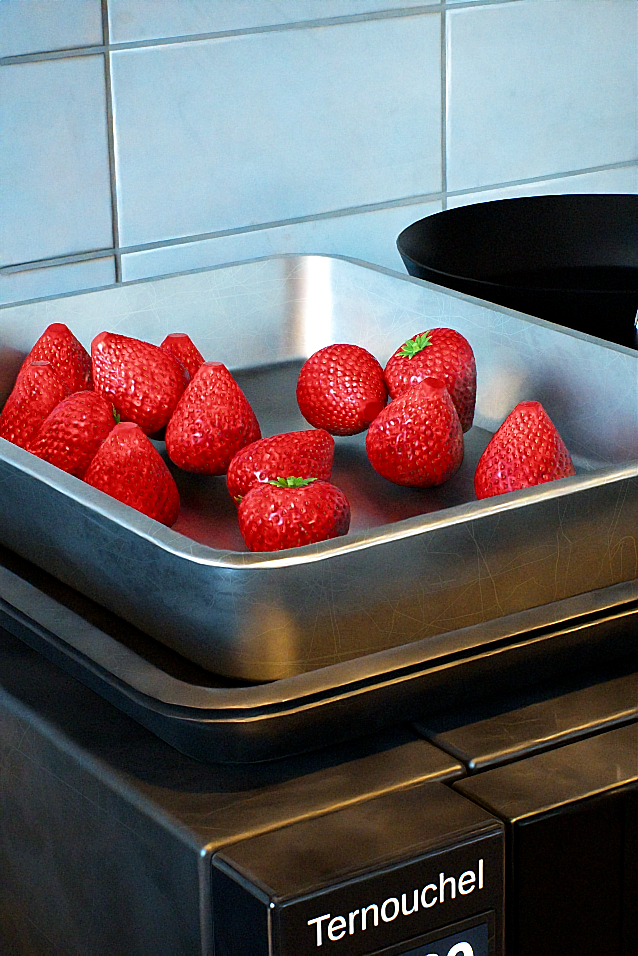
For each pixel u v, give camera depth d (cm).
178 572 70.8
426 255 109.5
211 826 64.2
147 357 86.8
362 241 128.2
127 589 74.1
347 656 71.3
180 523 83.5
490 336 92.4
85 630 69.5
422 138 128.6
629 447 86.5
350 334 100.0
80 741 69.3
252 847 63.0
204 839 63.6
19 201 116.4
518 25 130.1
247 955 62.1
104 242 119.6
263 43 121.6
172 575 71.2
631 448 86.4
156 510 80.7
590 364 87.8
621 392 86.5
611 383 86.9
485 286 99.4
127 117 118.4
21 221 116.8
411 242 108.4
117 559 74.1
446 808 64.9
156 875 65.8
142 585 73.1
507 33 129.8
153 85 118.8
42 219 117.4
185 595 70.9
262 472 79.8
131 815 66.4
